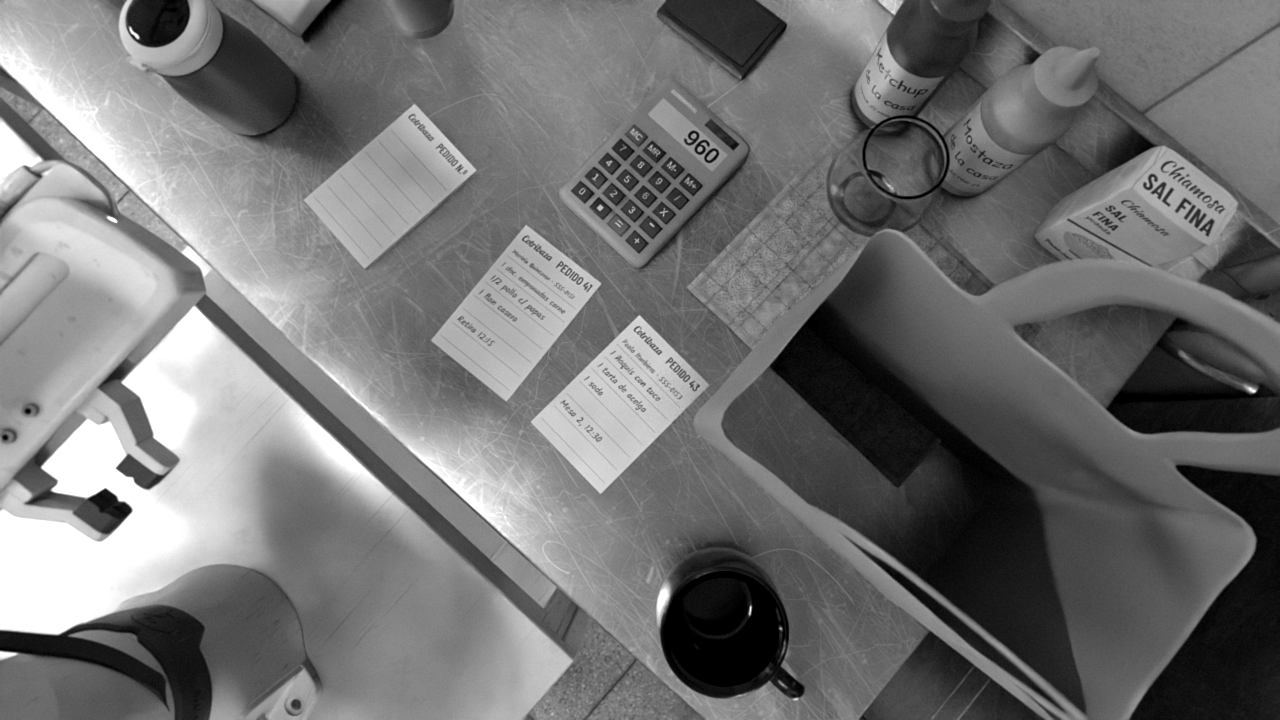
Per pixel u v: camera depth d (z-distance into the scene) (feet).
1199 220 1.613
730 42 2.100
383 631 1.961
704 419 1.541
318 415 2.073
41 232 1.000
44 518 1.057
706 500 1.986
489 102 2.121
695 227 2.076
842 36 2.144
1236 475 2.133
